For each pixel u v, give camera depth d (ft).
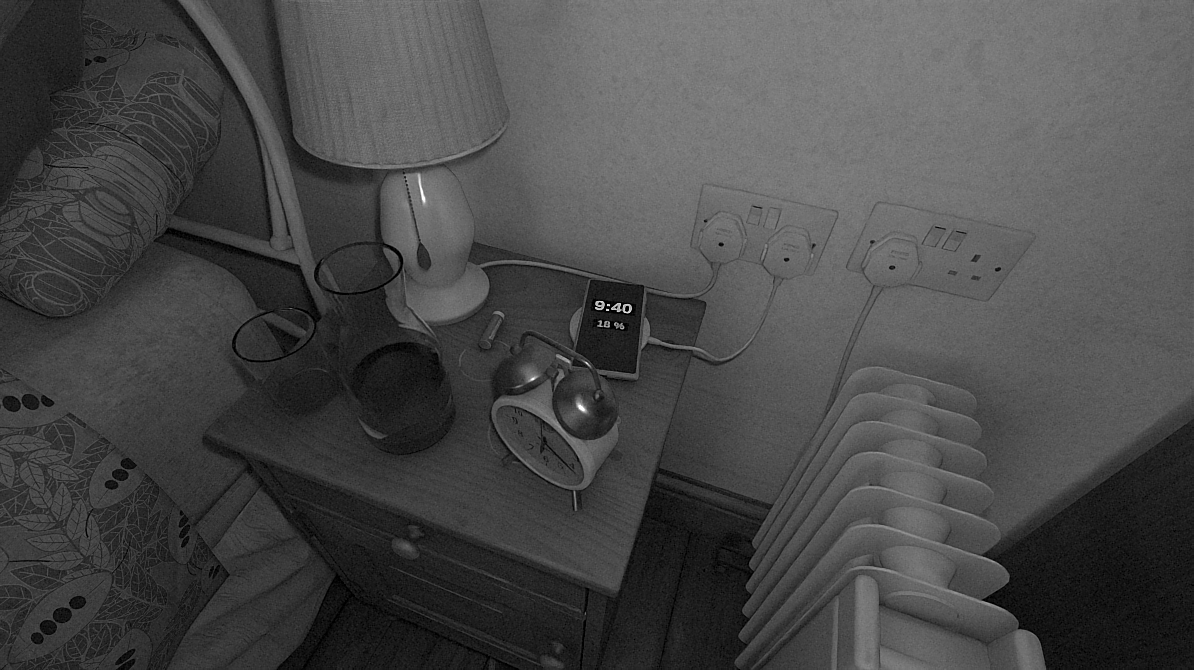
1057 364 1.976
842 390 2.147
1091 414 2.067
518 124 2.067
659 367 1.947
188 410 2.092
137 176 1.797
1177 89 1.363
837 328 2.198
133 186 1.793
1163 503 1.862
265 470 1.849
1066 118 1.479
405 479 1.599
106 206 1.728
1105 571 2.019
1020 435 2.246
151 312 1.951
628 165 2.025
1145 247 1.624
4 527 1.471
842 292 2.078
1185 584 1.710
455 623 2.521
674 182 2.008
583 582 1.434
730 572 3.441
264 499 2.560
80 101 1.702
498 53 1.904
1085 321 1.835
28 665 1.534
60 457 1.600
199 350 2.062
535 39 1.827
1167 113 1.401
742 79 1.691
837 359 2.304
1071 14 1.337
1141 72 1.365
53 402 1.620
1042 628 2.249
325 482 1.605
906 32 1.472
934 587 1.456
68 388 1.730
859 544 1.669
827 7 1.494
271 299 3.571
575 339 1.952
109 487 1.712
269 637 2.820
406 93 1.358
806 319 2.220
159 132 1.821
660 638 3.159
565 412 1.278
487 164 2.242
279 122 2.482
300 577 2.941
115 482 1.730
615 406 1.323
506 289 2.212
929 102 1.563
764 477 3.042
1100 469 2.224
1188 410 1.924
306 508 2.015
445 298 2.045
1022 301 1.863
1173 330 1.758
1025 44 1.404
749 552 3.521
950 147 1.622
